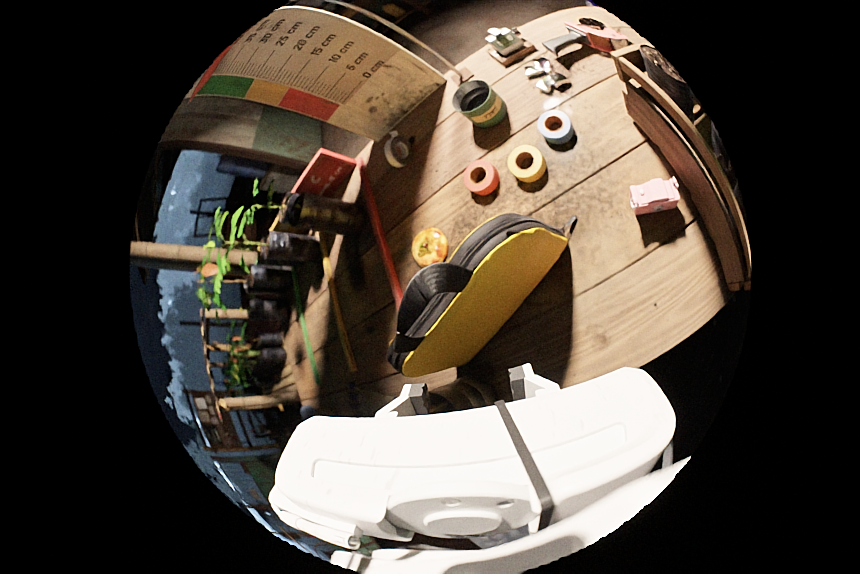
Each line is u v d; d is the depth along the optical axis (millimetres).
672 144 214
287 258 759
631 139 318
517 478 78
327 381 794
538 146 427
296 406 2633
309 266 882
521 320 437
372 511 68
